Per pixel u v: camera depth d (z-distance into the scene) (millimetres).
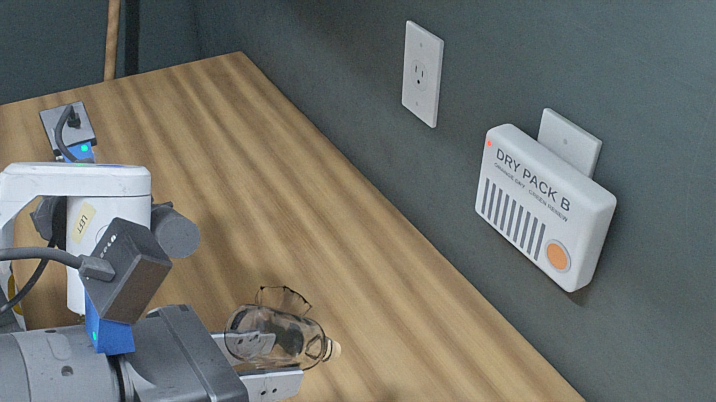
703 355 558
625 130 557
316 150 1100
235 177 1038
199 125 1159
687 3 472
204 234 930
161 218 563
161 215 573
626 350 639
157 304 824
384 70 887
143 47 1620
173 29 1633
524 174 626
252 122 1169
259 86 1274
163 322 436
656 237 563
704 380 565
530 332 774
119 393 377
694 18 471
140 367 390
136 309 353
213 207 978
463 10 699
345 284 854
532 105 649
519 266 753
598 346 674
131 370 380
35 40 1484
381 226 946
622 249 602
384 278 863
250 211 971
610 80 554
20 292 571
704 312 543
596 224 576
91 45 1553
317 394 721
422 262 888
